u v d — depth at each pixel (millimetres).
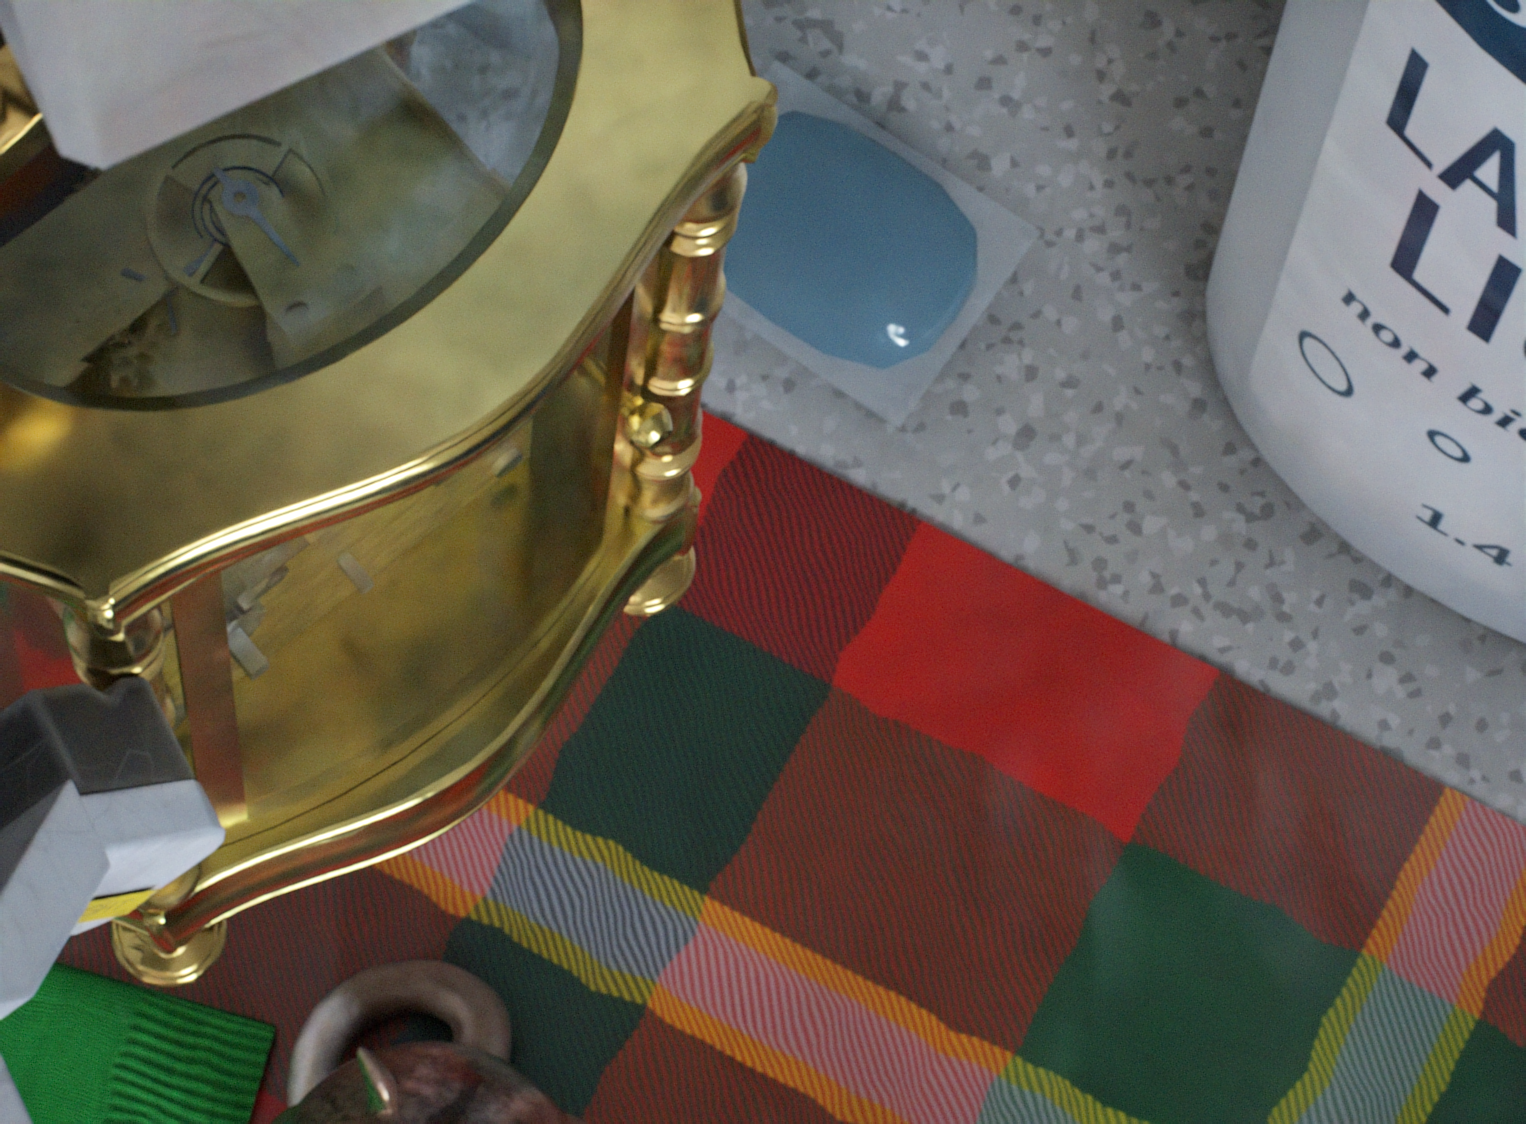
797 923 660
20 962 327
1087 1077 654
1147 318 692
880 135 701
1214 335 678
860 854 664
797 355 689
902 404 687
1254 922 661
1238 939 661
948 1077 653
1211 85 705
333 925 659
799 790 667
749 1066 653
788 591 676
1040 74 705
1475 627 678
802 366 689
